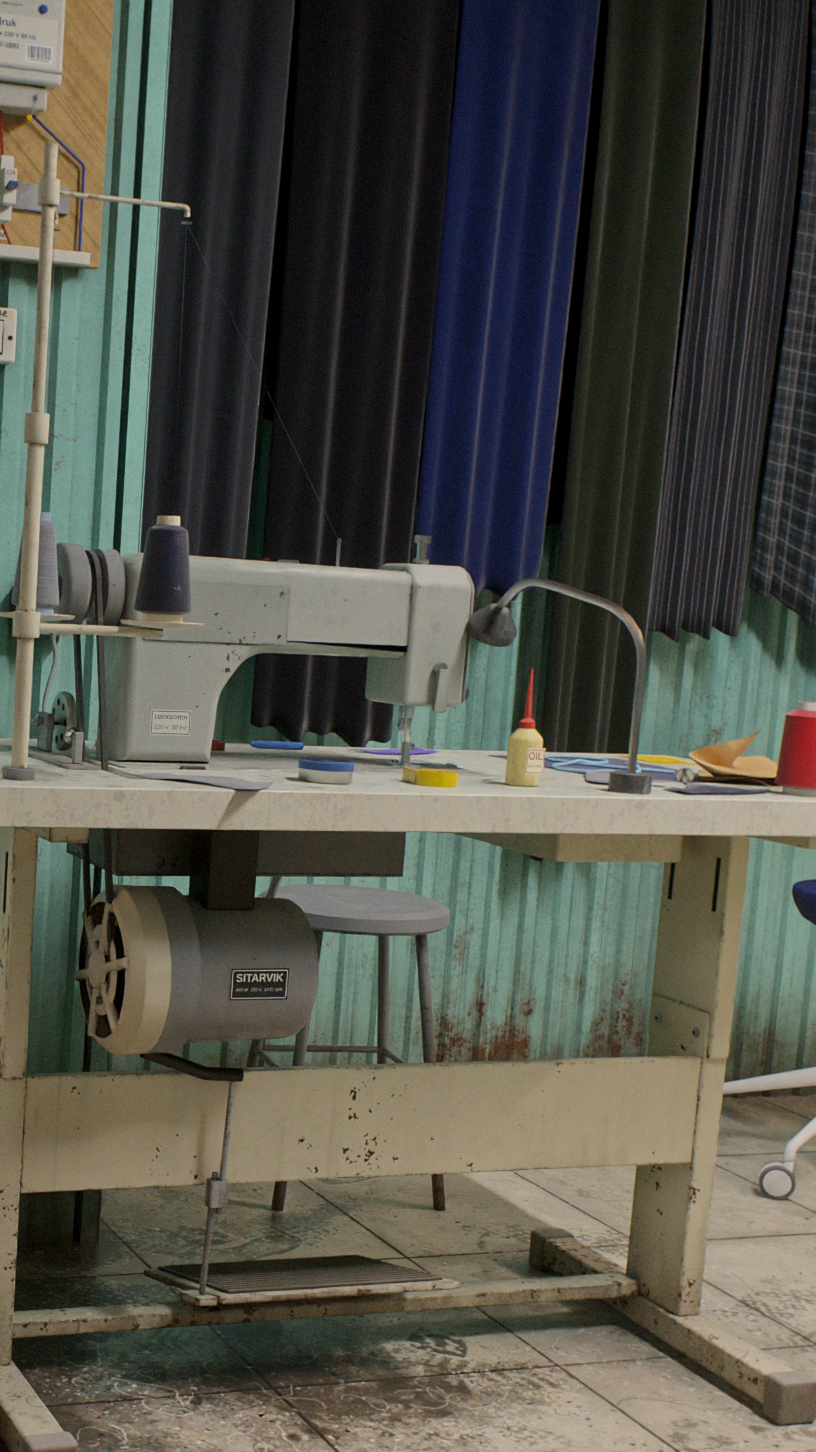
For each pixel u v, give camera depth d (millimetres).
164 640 2242
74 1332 2375
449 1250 2911
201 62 3161
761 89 3452
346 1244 2915
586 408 3466
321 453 3303
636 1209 2626
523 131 3342
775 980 3908
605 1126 2468
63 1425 2240
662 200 3431
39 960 2774
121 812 1989
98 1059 2822
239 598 2260
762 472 3730
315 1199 3124
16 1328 2352
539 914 3731
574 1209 3140
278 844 2276
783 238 3501
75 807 1974
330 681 3399
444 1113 2397
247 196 3207
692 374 3506
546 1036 3766
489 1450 2231
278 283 3313
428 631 2333
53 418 2666
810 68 3529
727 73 3432
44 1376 2376
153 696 2250
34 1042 2790
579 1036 3789
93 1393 2333
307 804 2048
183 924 2146
